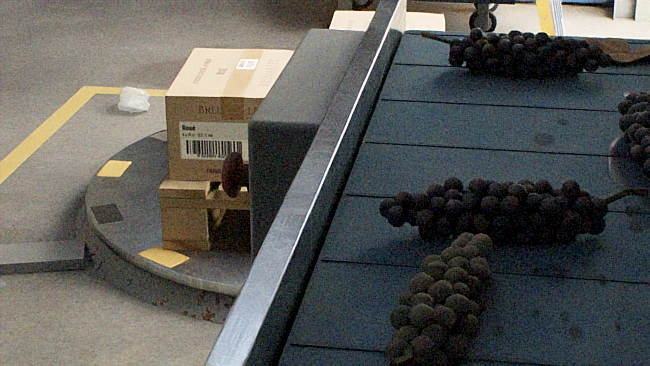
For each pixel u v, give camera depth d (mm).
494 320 661
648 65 1086
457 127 940
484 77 1056
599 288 695
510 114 967
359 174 853
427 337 589
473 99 1002
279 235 681
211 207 2513
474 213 746
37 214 2915
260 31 4389
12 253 2658
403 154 888
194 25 4467
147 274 2536
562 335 646
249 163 971
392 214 744
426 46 1143
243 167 1027
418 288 626
